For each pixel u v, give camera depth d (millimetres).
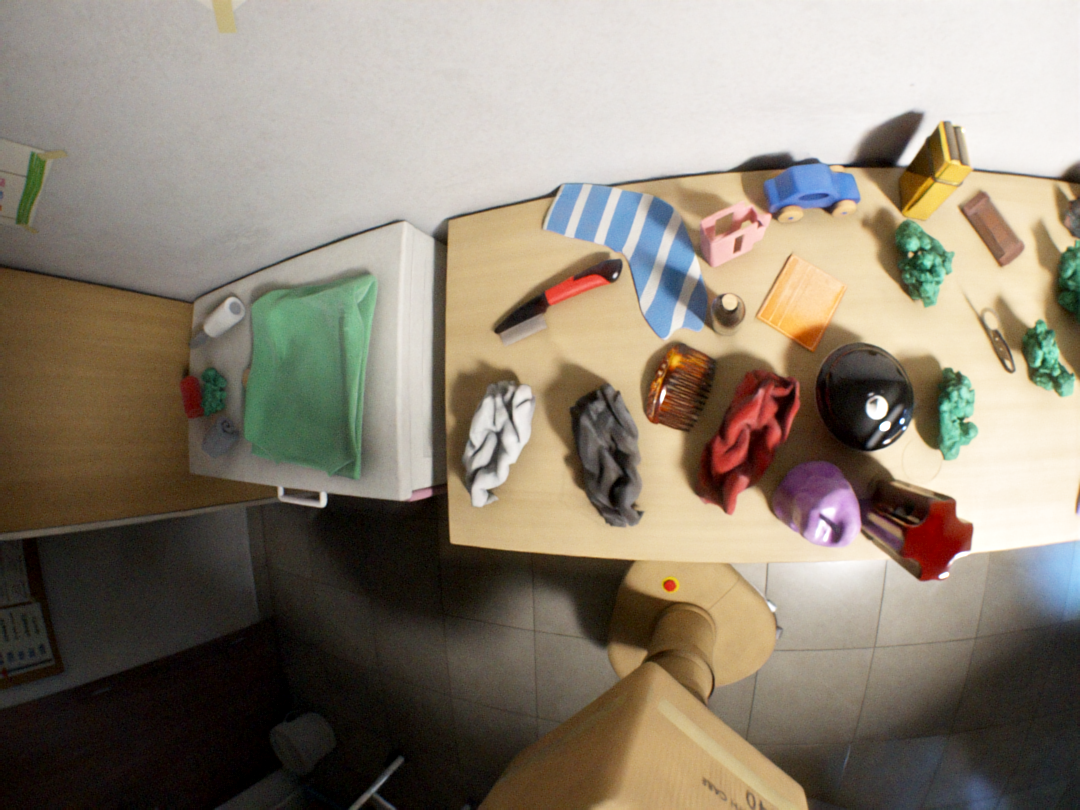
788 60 312
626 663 1140
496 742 1571
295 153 451
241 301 811
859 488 457
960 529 296
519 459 614
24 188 315
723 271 521
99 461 699
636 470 510
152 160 381
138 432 799
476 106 412
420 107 404
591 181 584
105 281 703
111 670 1171
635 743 386
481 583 1599
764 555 496
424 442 702
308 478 714
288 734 1717
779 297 492
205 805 1357
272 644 2044
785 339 494
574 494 585
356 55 312
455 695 1640
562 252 597
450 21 288
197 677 1569
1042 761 749
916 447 431
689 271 532
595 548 573
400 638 1740
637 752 375
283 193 540
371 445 659
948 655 995
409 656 1723
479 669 1600
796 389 436
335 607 1883
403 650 1735
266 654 1993
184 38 230
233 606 1855
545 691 1500
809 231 481
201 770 1421
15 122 213
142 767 1145
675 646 856
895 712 1045
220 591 1798
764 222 464
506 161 528
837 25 253
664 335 545
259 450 737
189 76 276
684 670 785
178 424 906
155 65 245
